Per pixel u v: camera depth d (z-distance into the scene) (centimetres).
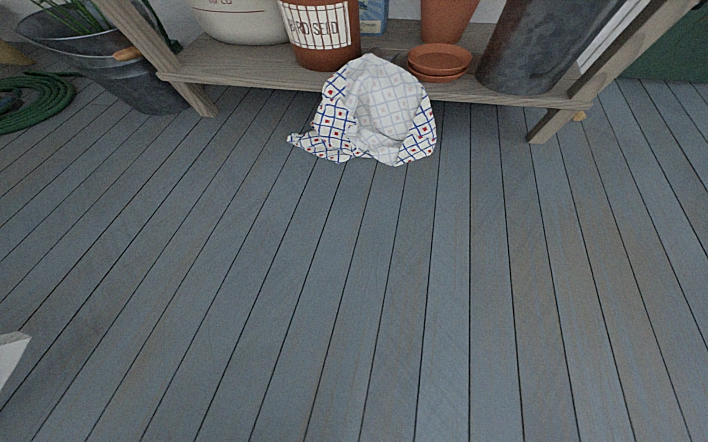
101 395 39.0
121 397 38.9
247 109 75.8
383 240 52.5
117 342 42.9
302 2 44.8
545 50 43.7
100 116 74.6
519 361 40.9
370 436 36.2
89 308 45.8
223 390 39.2
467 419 37.1
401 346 42.2
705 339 42.4
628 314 44.6
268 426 36.9
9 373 36.5
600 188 59.2
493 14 69.6
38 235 53.8
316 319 44.5
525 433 36.3
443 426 36.7
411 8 70.8
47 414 37.8
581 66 79.8
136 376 40.3
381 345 42.3
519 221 54.7
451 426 36.7
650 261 49.7
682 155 64.5
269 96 79.1
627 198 57.6
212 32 62.9
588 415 37.3
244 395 38.9
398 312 45.1
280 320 44.5
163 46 55.1
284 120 73.0
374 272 49.0
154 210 56.9
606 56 44.4
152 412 37.9
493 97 53.4
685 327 43.4
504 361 41.0
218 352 42.0
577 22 39.1
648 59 74.1
